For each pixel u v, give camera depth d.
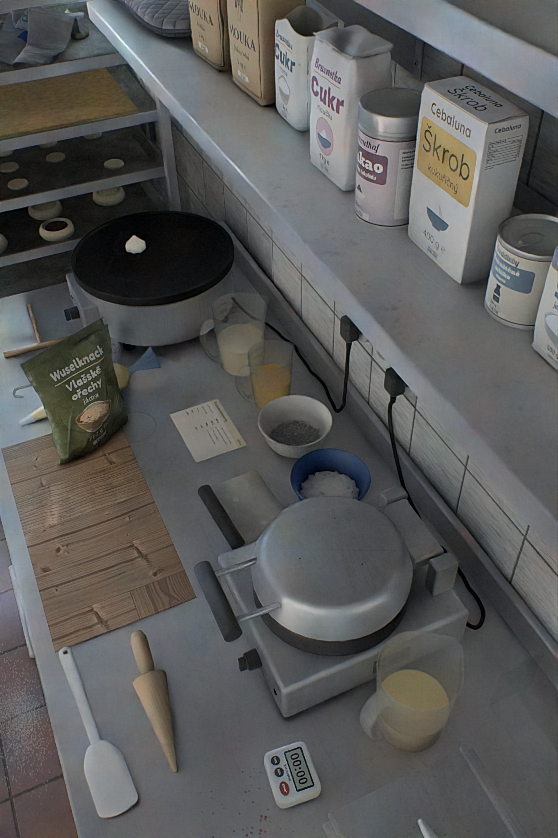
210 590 1.058
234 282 1.906
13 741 1.992
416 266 0.829
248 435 1.525
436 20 0.532
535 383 0.691
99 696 1.144
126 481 1.444
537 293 0.716
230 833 1.006
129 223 1.826
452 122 0.727
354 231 0.883
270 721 1.111
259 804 1.031
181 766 1.069
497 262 0.728
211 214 2.094
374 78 0.863
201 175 2.070
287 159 1.015
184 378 1.652
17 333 1.778
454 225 0.775
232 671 1.168
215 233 1.786
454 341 0.736
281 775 1.034
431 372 0.705
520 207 0.903
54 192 1.871
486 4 0.511
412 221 0.849
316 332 1.640
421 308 0.775
